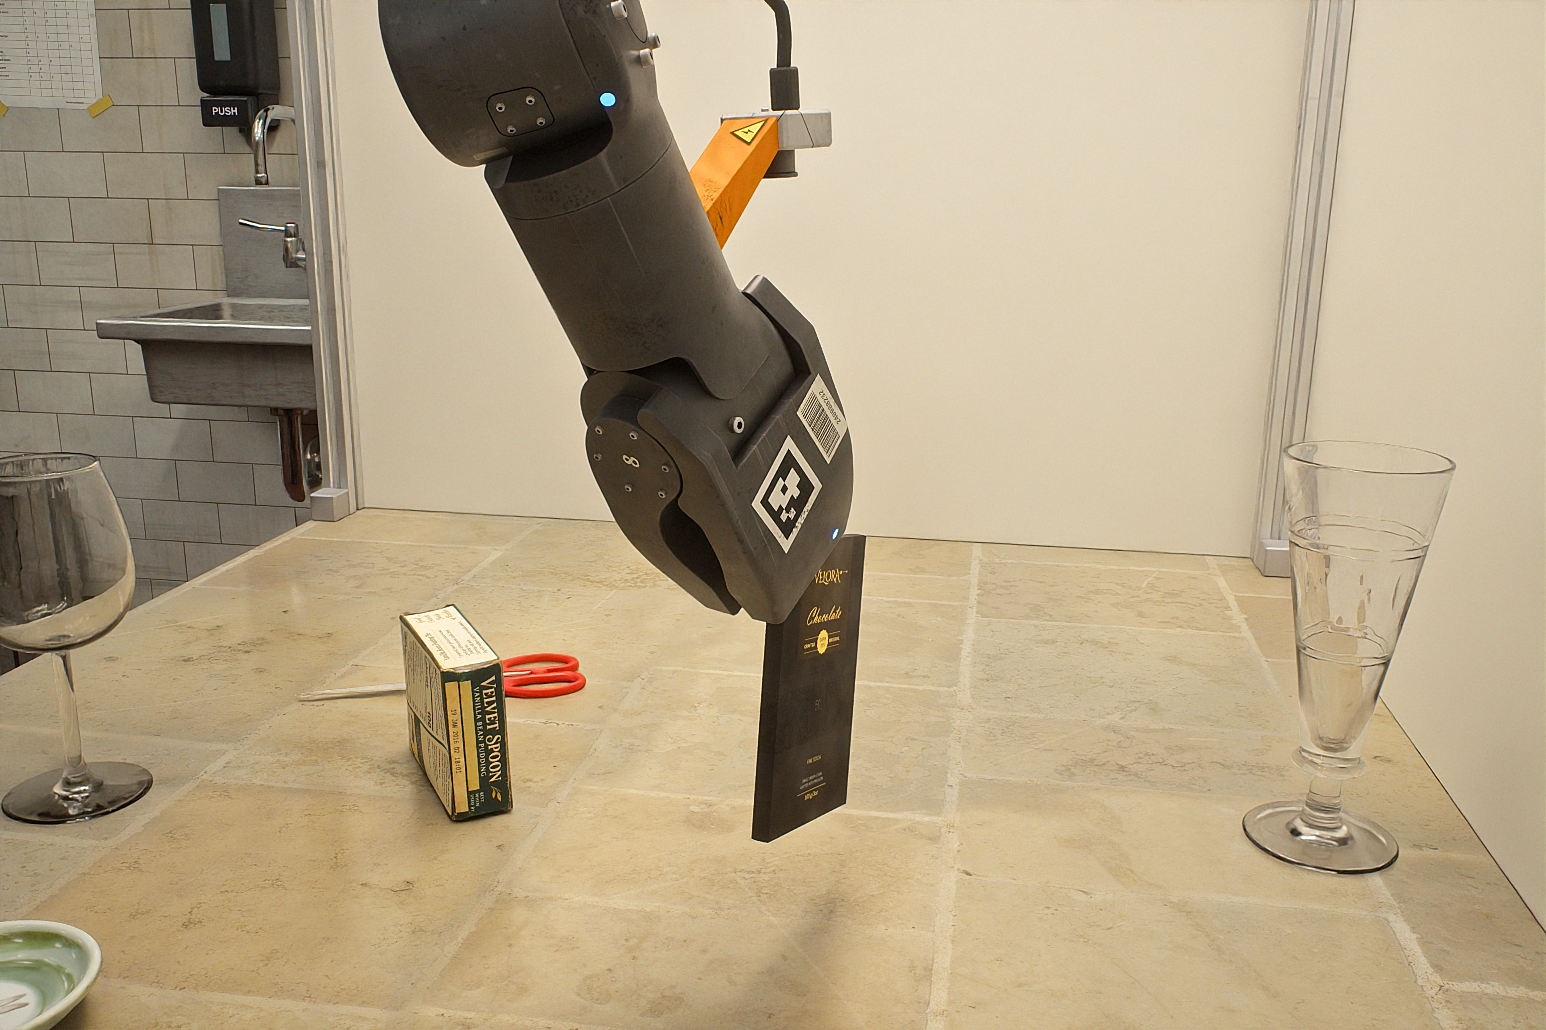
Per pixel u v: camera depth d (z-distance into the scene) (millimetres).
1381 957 611
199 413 2466
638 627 1036
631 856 693
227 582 1134
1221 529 1240
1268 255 1173
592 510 1341
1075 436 1241
